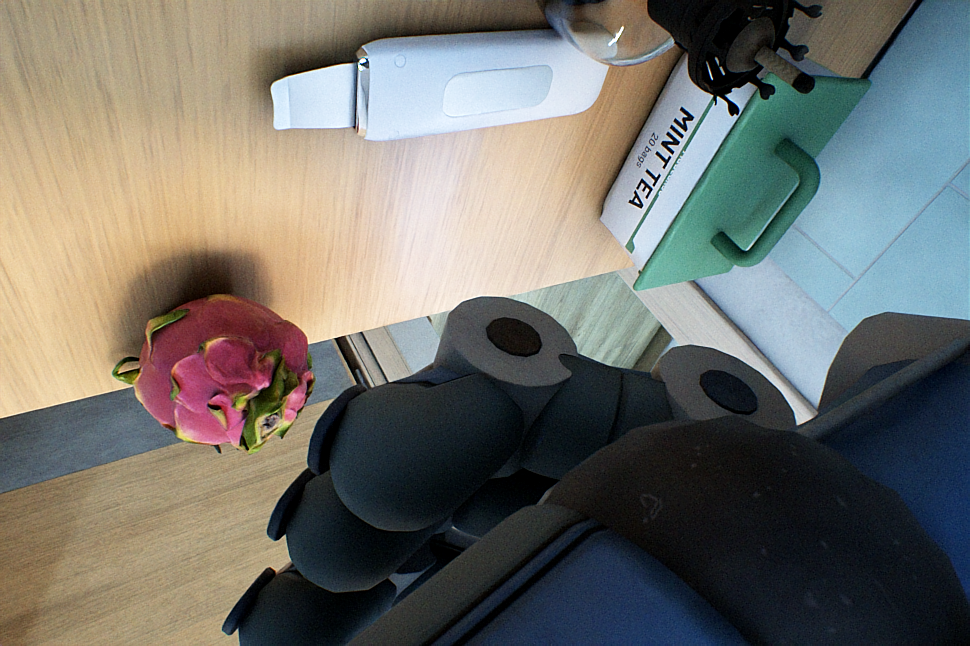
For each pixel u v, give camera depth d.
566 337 0.114
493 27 0.285
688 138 0.359
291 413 0.267
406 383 0.097
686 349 0.120
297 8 0.236
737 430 0.055
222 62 0.237
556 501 0.056
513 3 0.281
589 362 0.108
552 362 0.107
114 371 0.310
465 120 0.295
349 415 0.092
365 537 0.106
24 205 0.240
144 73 0.226
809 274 0.561
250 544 1.334
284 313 0.359
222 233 0.296
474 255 0.407
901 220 0.486
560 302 2.417
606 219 0.426
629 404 0.106
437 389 0.095
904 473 0.059
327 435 0.092
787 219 0.365
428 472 0.088
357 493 0.089
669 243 0.385
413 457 0.087
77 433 1.399
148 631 1.180
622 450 0.057
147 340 0.289
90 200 0.251
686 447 0.052
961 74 0.432
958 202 0.451
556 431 0.105
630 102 0.370
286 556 1.336
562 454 0.107
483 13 0.277
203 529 1.330
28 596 1.170
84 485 1.329
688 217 0.372
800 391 0.604
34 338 0.287
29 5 0.195
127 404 1.476
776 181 0.394
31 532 1.243
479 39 0.273
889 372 0.078
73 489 1.318
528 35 0.285
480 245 0.402
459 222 0.375
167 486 1.372
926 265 0.478
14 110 0.214
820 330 0.572
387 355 1.778
